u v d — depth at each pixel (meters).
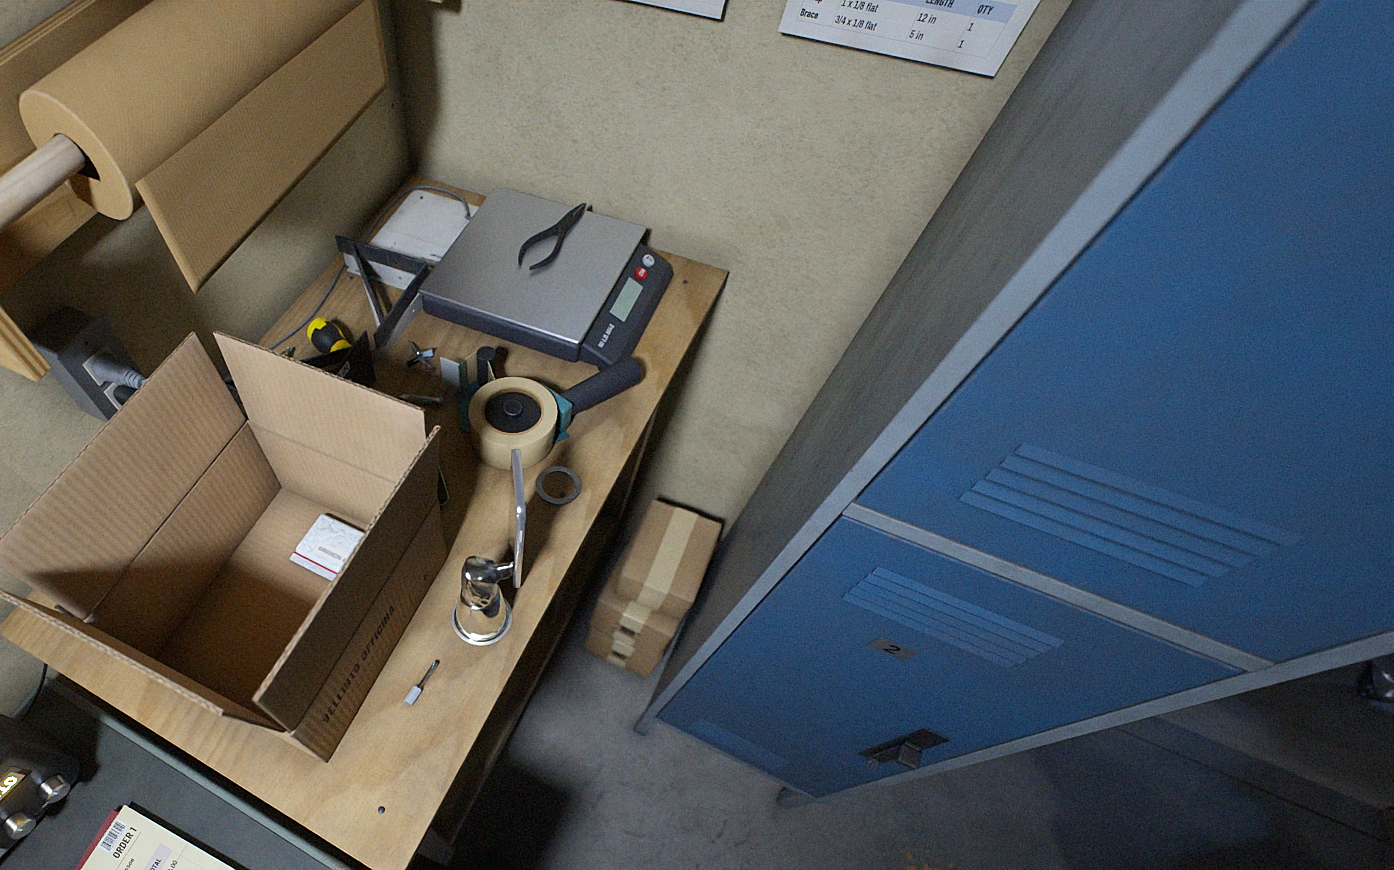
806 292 0.925
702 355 1.102
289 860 0.717
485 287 0.873
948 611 0.650
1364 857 1.329
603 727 1.512
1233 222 0.324
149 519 0.616
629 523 1.624
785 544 0.702
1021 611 0.605
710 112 0.801
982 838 1.375
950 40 0.626
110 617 0.619
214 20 0.542
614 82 0.827
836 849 1.378
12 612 0.745
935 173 0.740
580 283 0.868
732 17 0.716
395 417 0.559
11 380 0.644
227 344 0.591
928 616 0.674
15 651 0.789
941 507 0.553
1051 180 0.405
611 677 1.564
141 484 0.592
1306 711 1.461
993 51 0.618
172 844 0.718
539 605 0.720
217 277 0.819
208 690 0.534
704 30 0.738
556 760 1.484
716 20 0.725
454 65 0.910
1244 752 1.428
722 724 1.191
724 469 1.300
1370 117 0.277
